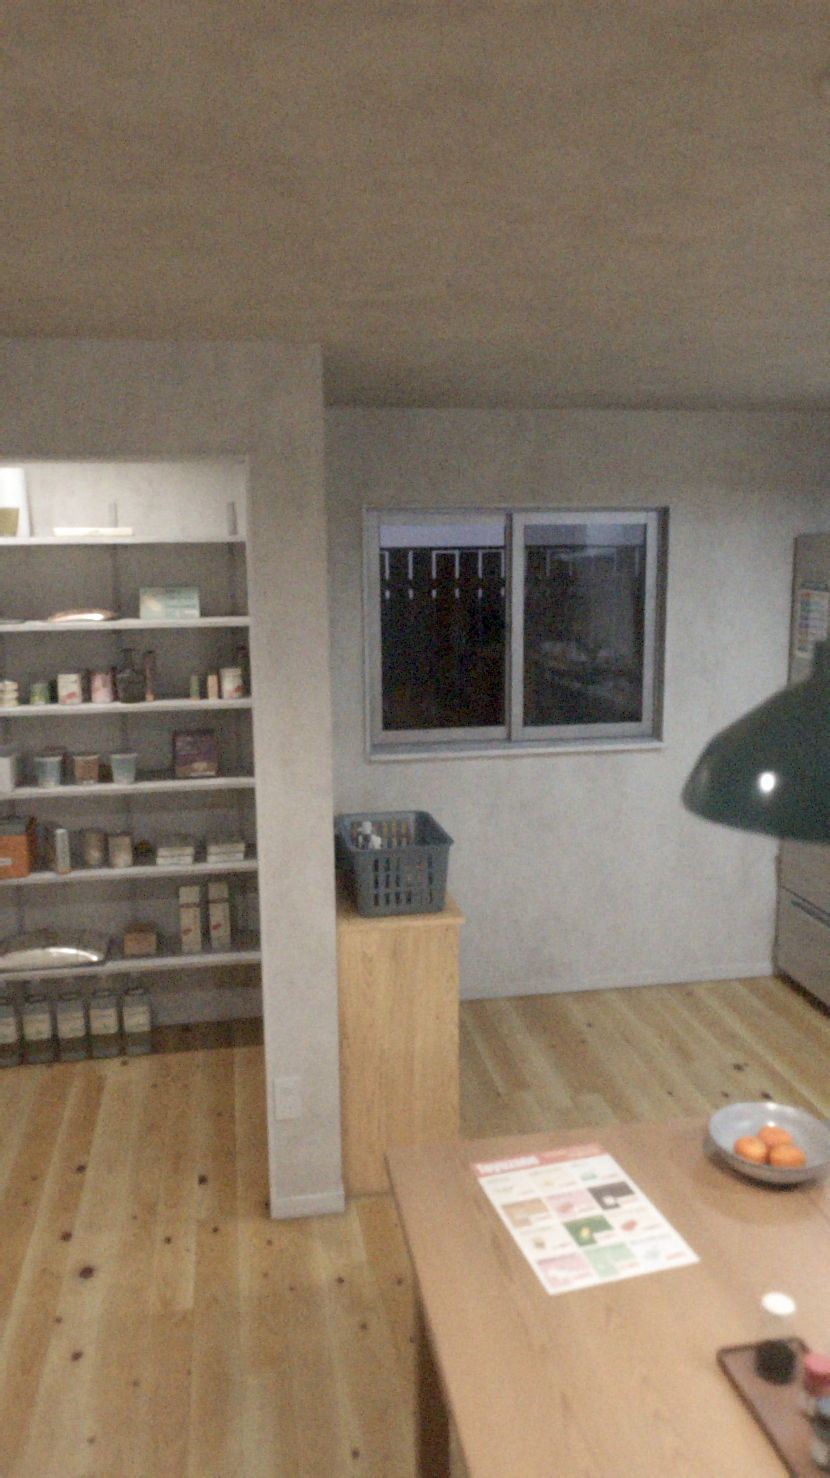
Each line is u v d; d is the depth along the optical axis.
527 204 1.544
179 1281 2.739
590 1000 4.369
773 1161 1.925
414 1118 3.076
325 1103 2.958
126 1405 2.349
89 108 1.185
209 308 2.218
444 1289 1.667
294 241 1.724
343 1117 3.039
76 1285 2.728
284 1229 2.941
